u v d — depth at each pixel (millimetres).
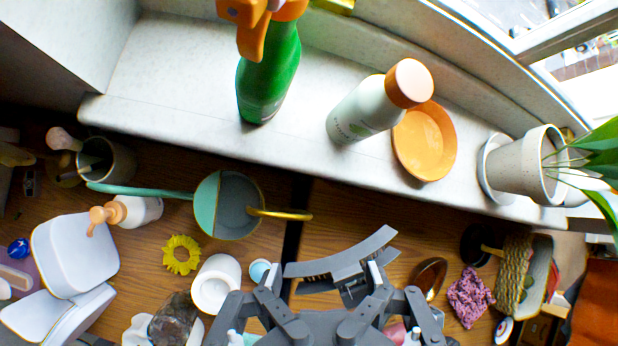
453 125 332
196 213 328
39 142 350
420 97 167
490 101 325
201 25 270
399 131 327
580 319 496
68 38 149
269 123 288
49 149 348
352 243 510
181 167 439
